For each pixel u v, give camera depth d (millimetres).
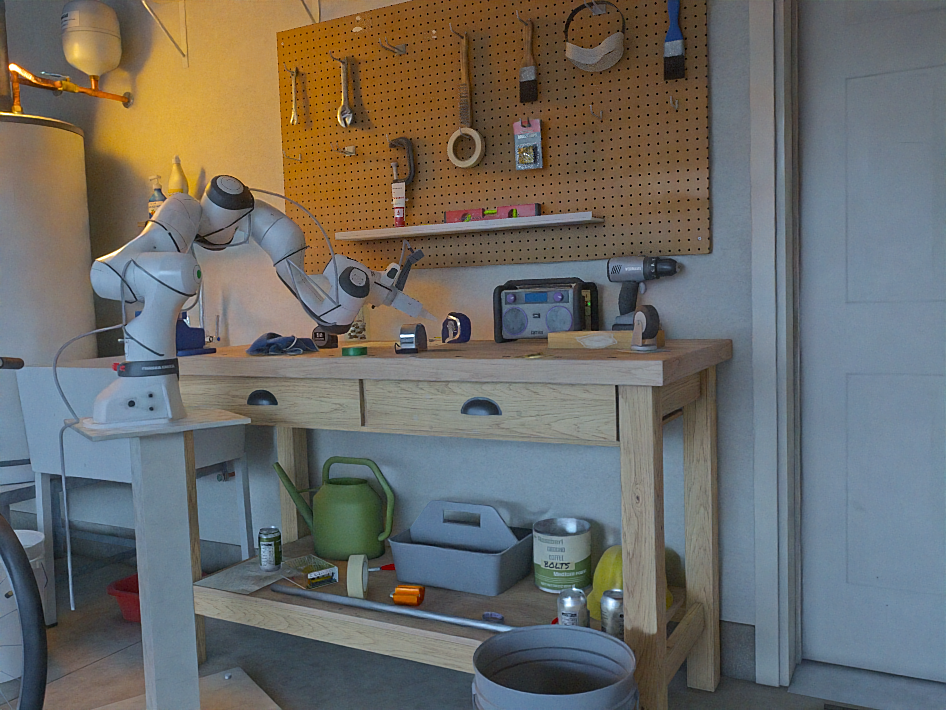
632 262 2175
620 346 1925
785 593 2142
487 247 2446
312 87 2706
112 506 3394
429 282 2582
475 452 2552
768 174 2066
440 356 1895
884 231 2102
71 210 2945
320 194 2725
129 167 3186
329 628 2141
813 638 2267
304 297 2247
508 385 1823
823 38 2136
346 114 2619
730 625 2213
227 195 2101
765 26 2041
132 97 3142
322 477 2631
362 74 2608
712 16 2115
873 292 2128
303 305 2189
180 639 1970
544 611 2079
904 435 2117
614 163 2242
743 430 2160
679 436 2243
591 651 1668
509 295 2262
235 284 2972
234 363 2134
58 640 2625
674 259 2211
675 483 2258
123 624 2738
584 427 1745
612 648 1623
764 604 2155
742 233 2122
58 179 2891
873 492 2163
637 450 1682
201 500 3143
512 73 2364
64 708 2178
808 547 2254
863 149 2112
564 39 2281
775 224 2073
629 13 2190
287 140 2773
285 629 2215
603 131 2249
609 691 1429
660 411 1709
